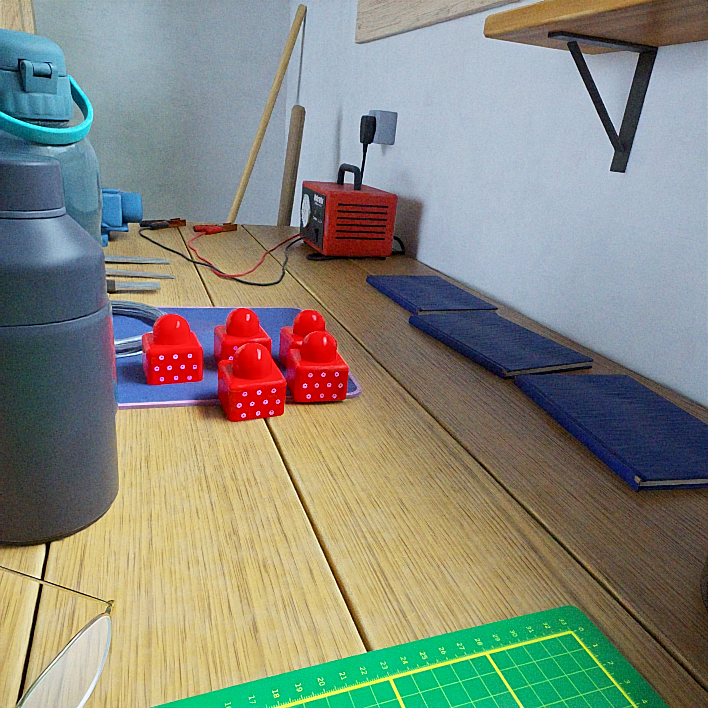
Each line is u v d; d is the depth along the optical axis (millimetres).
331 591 309
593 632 298
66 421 304
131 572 310
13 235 271
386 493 398
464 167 1005
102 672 255
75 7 1784
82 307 295
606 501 415
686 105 610
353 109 1478
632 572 348
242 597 300
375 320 764
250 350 466
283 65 1837
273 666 264
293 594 305
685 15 493
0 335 275
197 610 290
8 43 312
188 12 1884
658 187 644
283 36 2002
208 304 761
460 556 345
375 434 474
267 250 1123
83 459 319
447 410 529
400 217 1249
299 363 503
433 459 446
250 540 341
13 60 315
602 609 317
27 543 321
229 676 258
